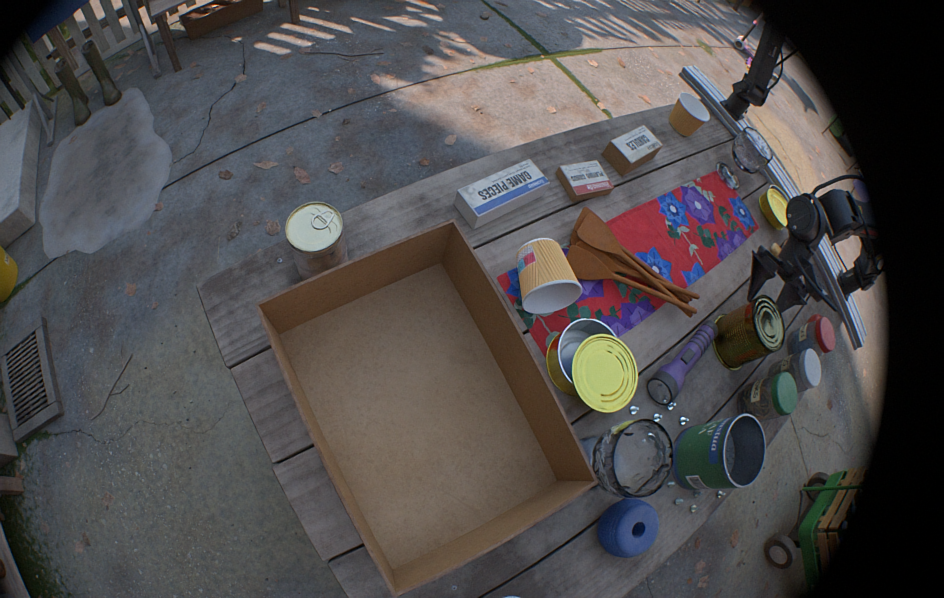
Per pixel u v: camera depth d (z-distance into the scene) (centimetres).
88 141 166.3
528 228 67.9
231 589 117.5
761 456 45.8
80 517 118.3
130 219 153.3
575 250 64.0
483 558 53.3
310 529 53.4
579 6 220.9
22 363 128.9
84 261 147.3
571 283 61.0
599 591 51.9
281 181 160.6
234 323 60.9
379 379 59.3
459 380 59.9
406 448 56.9
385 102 175.6
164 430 131.3
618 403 55.3
